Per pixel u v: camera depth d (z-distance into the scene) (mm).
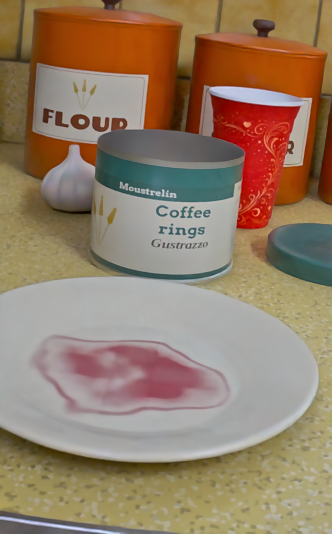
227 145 544
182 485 285
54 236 544
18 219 570
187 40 815
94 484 277
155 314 416
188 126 714
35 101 675
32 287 403
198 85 692
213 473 296
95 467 288
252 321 407
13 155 763
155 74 674
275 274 529
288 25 816
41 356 358
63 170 594
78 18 634
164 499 275
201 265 490
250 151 597
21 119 809
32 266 483
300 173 711
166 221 472
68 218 589
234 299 425
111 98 655
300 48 675
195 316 416
